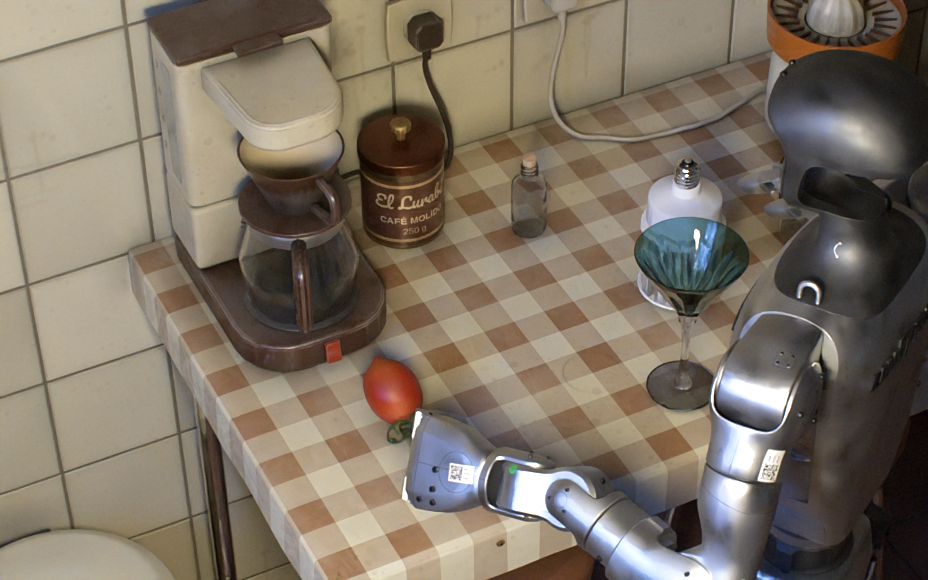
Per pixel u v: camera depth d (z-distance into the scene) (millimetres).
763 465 1818
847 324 1841
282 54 2230
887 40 2488
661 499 2250
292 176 2288
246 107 2165
